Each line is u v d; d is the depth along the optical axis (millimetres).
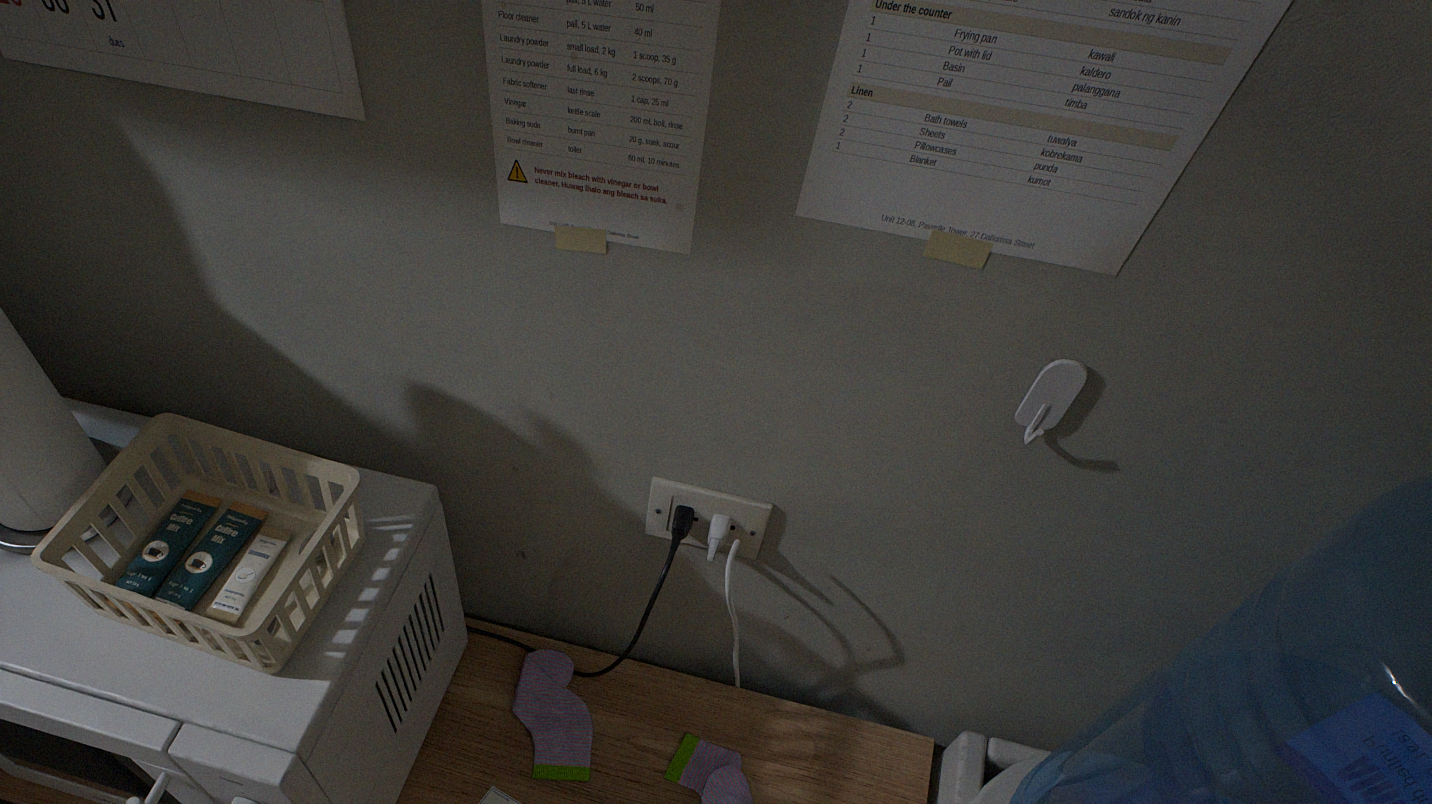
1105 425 566
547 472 771
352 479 629
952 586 741
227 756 601
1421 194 411
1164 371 523
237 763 598
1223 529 608
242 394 804
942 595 755
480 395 713
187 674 632
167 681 629
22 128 619
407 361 704
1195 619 690
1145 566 658
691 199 518
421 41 487
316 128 551
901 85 436
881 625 816
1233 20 378
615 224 546
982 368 557
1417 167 403
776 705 922
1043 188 456
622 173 517
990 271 502
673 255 553
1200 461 568
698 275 560
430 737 904
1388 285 448
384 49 497
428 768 887
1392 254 436
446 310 647
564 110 495
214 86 544
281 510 701
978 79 424
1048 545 669
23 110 606
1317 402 511
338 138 553
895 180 475
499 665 947
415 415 758
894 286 527
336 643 645
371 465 839
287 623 610
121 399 868
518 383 689
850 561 752
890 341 560
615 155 509
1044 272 494
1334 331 475
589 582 900
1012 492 636
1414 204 415
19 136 626
